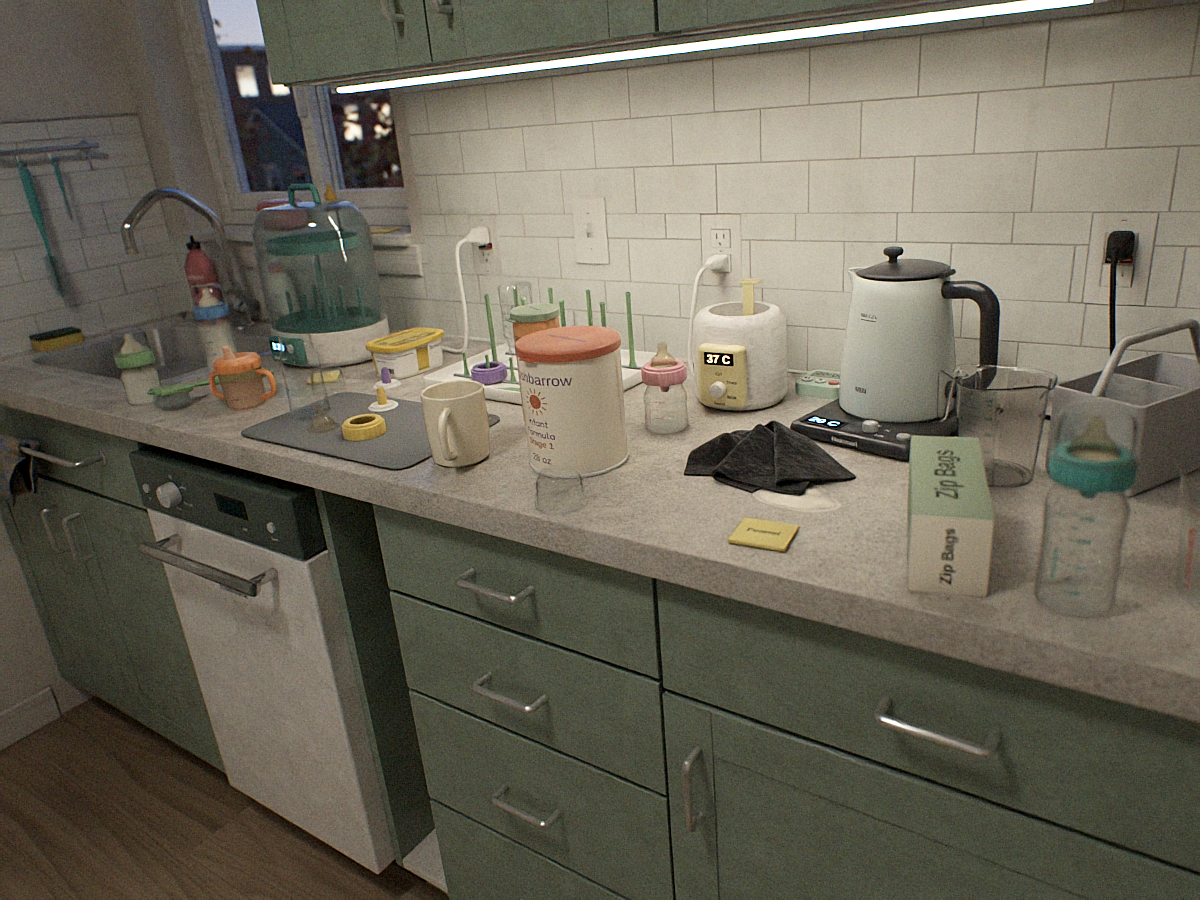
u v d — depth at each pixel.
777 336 1.208
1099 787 0.732
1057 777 0.751
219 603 1.510
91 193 2.093
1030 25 1.051
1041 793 0.765
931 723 0.803
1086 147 1.062
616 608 0.986
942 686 0.784
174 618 1.682
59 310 2.072
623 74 1.377
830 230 1.276
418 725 1.315
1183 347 1.077
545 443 1.060
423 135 1.655
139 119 2.165
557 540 0.968
